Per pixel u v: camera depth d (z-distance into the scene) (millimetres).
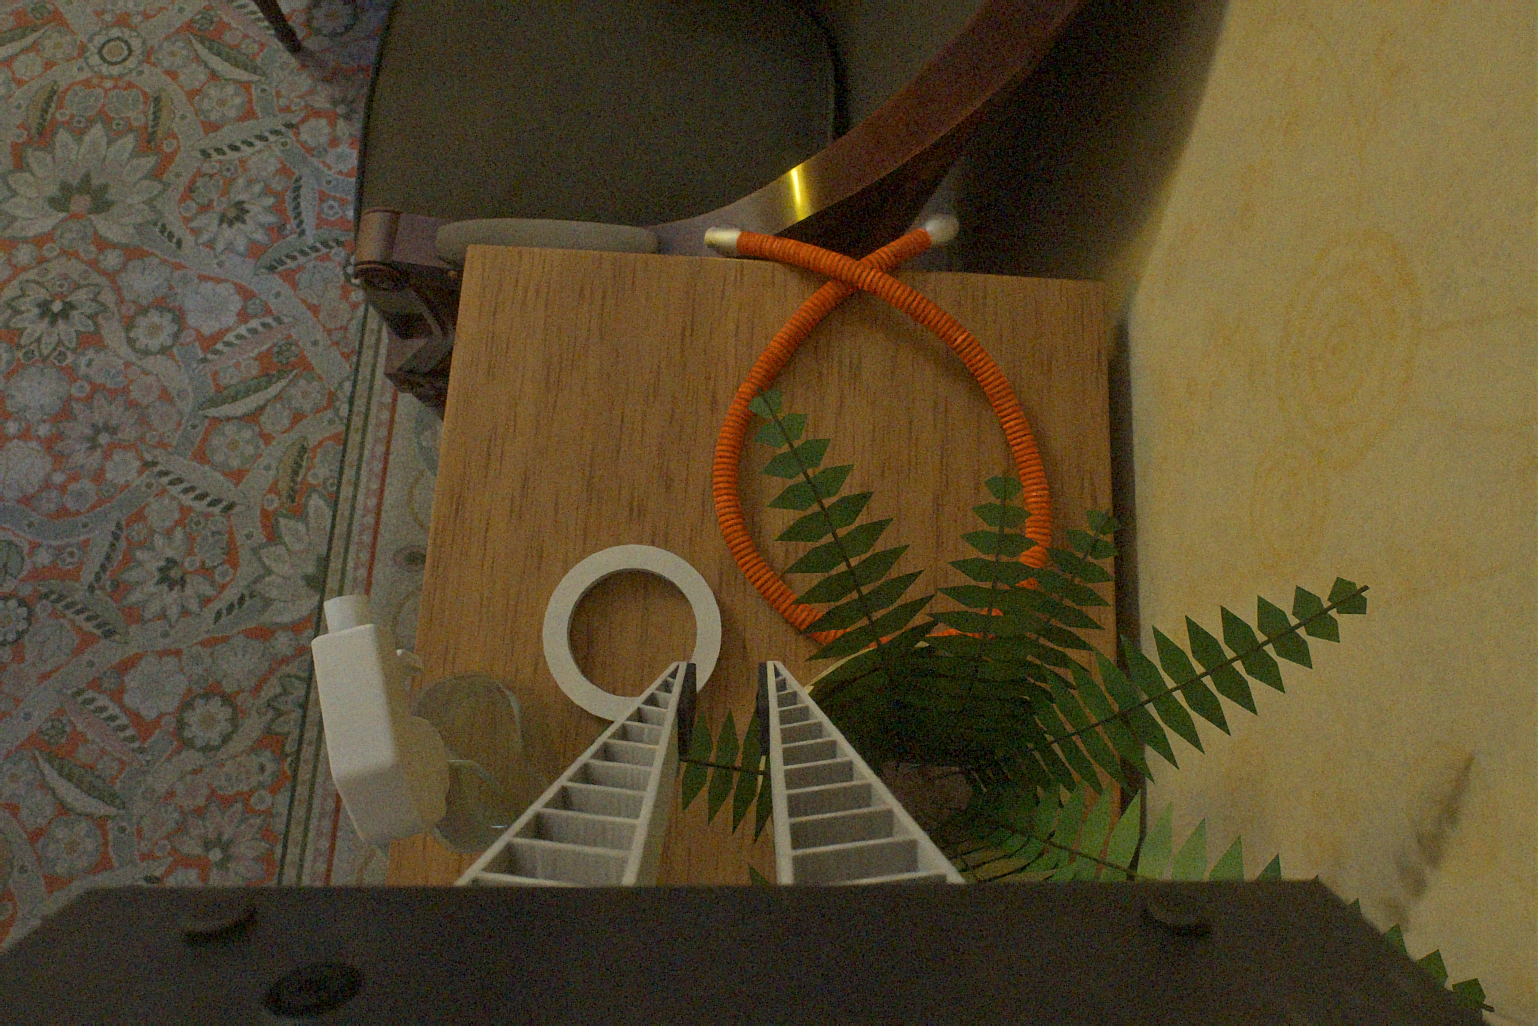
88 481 1361
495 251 626
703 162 1006
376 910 91
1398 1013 74
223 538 1345
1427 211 362
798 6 1108
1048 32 544
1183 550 542
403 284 772
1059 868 359
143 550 1340
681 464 596
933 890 94
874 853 128
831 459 598
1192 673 329
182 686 1299
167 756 1279
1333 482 409
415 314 988
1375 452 383
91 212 1454
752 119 1025
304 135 1489
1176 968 80
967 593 344
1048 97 839
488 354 610
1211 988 77
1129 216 646
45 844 1252
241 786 1272
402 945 85
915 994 77
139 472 1365
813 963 82
